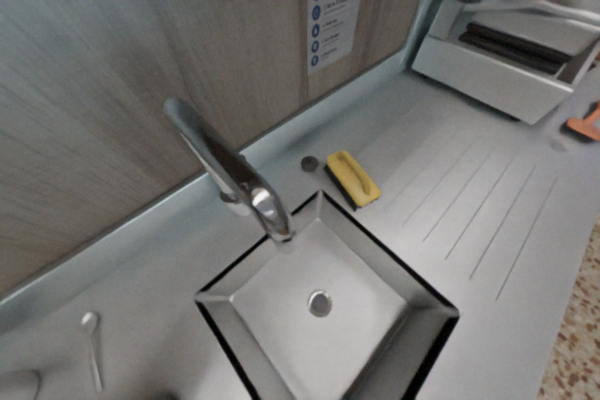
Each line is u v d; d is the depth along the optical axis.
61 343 0.328
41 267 0.302
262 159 0.487
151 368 0.313
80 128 0.232
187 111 0.156
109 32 0.201
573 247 0.412
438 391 0.302
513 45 0.535
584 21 0.427
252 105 0.383
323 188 0.479
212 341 0.330
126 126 0.263
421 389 0.303
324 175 0.498
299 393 0.437
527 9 0.484
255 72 0.343
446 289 0.372
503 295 0.366
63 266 0.308
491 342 0.332
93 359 0.312
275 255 0.582
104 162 0.271
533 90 0.522
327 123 0.592
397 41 0.607
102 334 0.334
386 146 0.548
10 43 0.168
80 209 0.288
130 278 0.377
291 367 0.458
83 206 0.288
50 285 0.313
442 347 0.332
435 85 0.690
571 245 0.414
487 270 0.389
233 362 0.327
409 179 0.494
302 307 0.518
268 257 0.554
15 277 0.286
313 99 0.502
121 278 0.377
